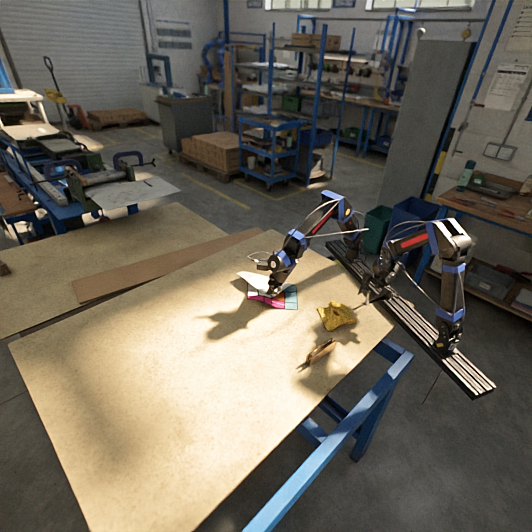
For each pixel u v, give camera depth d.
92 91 7.027
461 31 4.885
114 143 5.986
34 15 5.938
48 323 1.435
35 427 1.726
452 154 2.779
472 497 1.569
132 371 1.018
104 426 0.873
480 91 2.534
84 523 1.408
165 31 7.509
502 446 1.779
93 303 1.554
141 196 1.963
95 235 2.045
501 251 2.862
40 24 6.043
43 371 1.000
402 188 3.369
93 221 3.563
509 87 2.395
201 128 5.406
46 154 2.785
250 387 0.996
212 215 3.830
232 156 4.557
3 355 2.083
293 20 6.754
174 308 1.259
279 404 0.955
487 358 2.280
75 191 1.983
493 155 2.580
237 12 7.696
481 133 2.632
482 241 2.942
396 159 3.295
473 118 2.632
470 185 2.664
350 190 4.716
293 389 0.998
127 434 0.860
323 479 1.594
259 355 1.098
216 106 8.549
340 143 6.868
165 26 7.483
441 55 2.689
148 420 0.893
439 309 1.058
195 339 1.139
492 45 2.328
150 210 2.366
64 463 0.796
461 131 2.661
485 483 1.623
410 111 3.023
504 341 2.424
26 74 6.192
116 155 2.091
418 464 1.676
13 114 3.285
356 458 1.648
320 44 3.988
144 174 4.792
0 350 2.113
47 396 0.935
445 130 2.961
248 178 4.685
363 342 1.171
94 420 0.885
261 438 0.871
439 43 2.668
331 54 6.139
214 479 0.784
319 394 0.989
